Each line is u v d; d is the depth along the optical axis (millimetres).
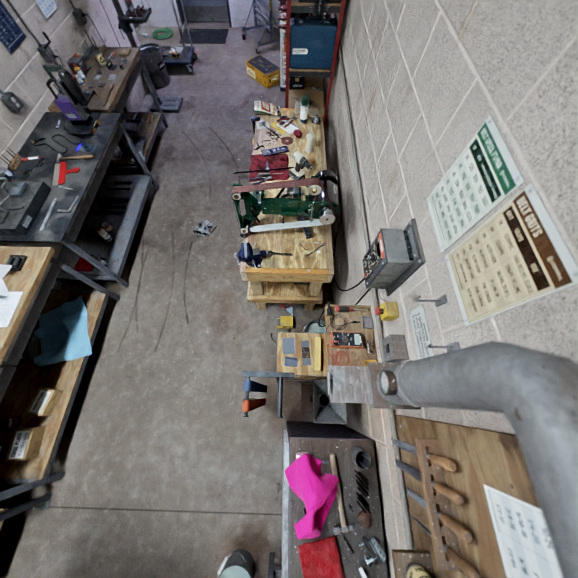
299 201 1512
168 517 1815
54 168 2038
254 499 1857
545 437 251
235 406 2118
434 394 444
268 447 1994
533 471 263
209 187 3162
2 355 1442
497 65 595
